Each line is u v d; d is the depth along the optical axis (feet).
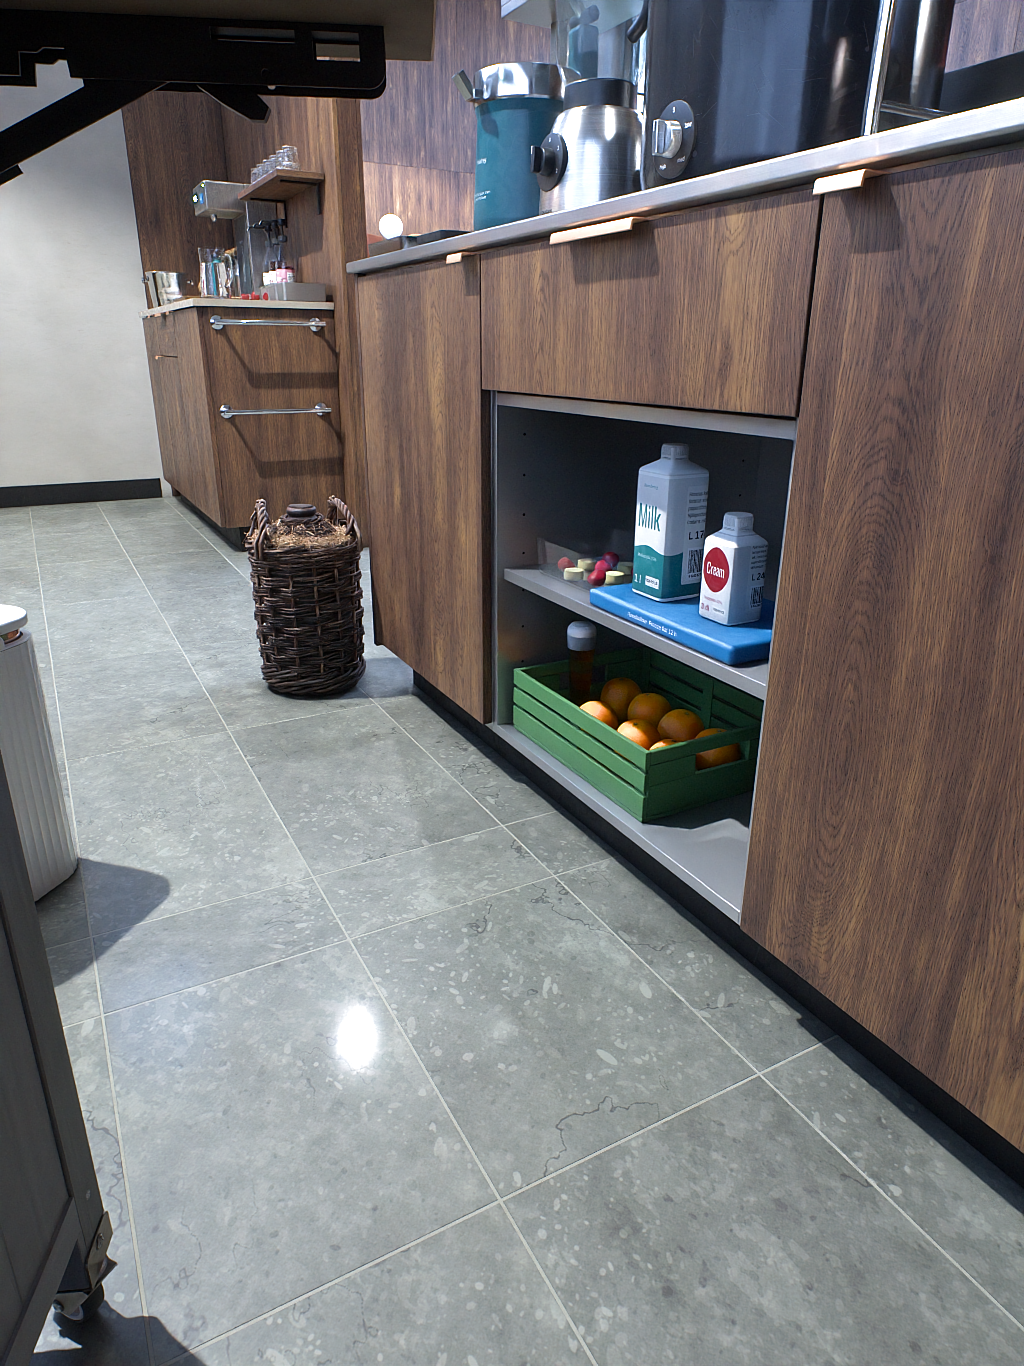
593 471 4.843
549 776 5.027
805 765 2.873
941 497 2.282
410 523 5.579
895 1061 3.079
